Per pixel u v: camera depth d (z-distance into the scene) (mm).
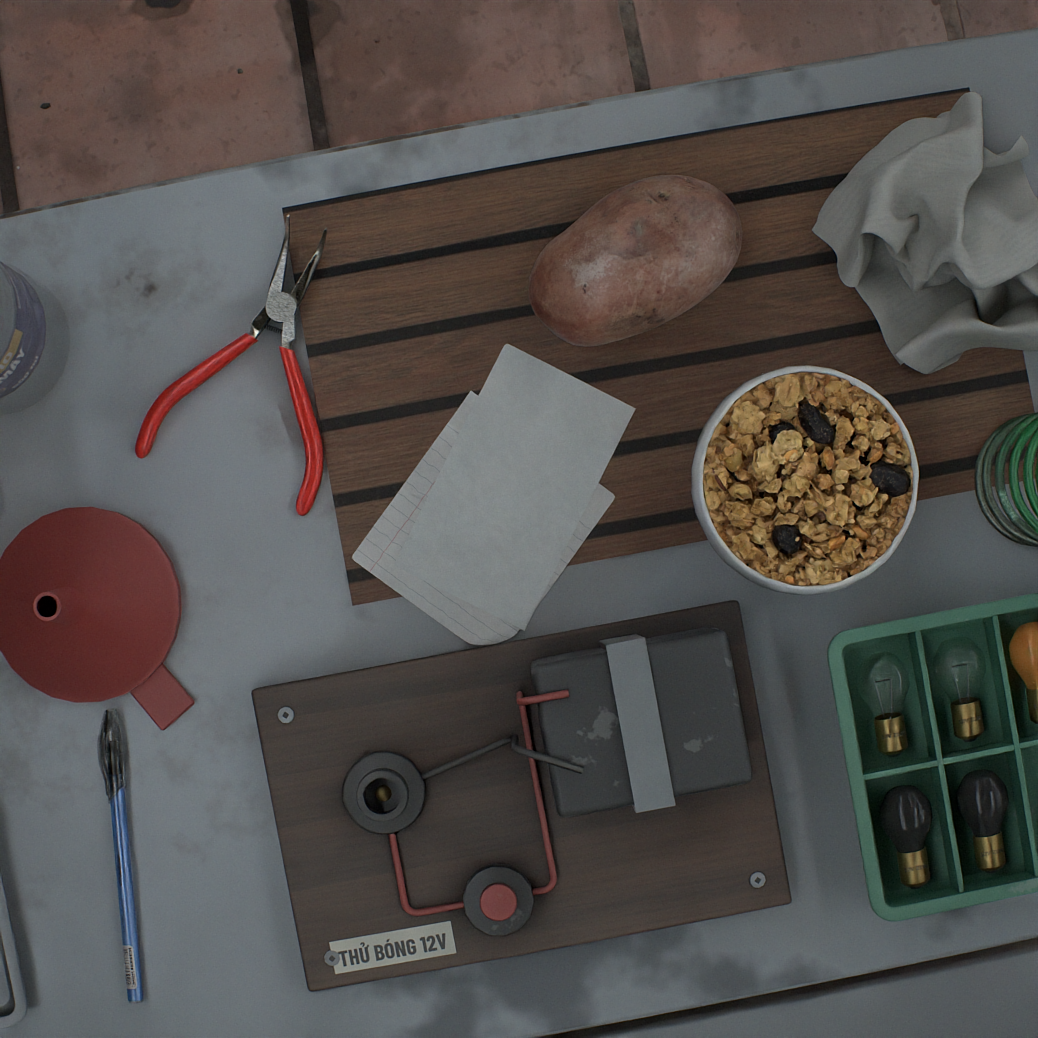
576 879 1181
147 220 1205
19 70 2059
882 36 2061
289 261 1204
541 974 1198
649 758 1094
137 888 1198
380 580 1200
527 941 1180
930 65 1207
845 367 1202
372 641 1201
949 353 1195
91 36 2060
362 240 1203
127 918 1190
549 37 2061
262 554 1202
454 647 1201
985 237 1158
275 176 1205
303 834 1181
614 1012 1198
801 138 1204
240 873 1199
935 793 1194
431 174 1205
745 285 1203
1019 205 1193
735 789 1182
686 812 1182
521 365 1201
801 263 1203
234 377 1203
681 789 1097
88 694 1187
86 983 1198
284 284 1204
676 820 1182
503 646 1183
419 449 1201
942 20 2062
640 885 1181
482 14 2061
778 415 1148
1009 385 1202
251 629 1201
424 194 1204
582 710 1098
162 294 1204
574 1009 1198
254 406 1203
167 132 2059
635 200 1156
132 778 1199
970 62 1207
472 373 1202
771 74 1206
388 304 1203
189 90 2059
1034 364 1204
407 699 1182
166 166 2058
